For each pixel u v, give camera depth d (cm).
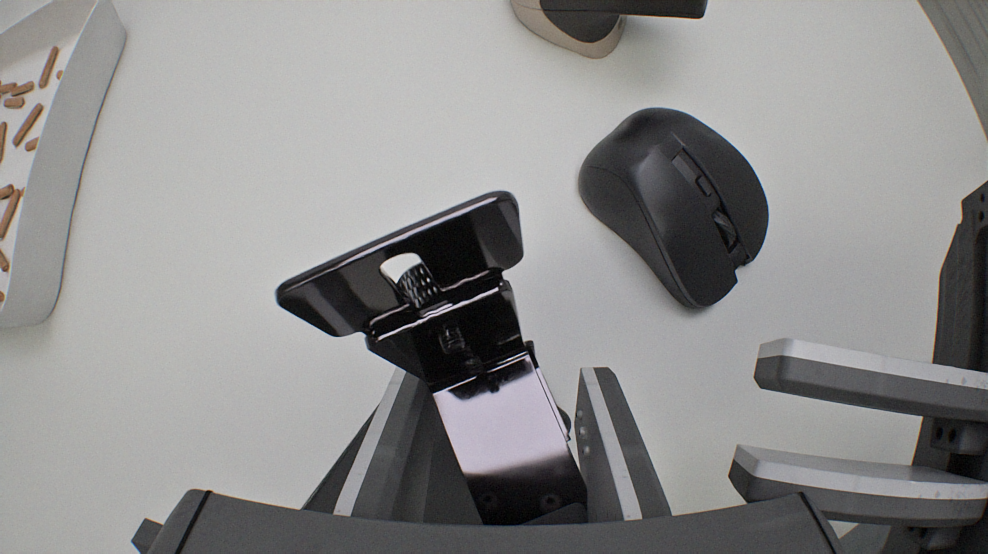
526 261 22.1
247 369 20.5
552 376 21.2
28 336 19.6
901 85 26.7
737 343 21.9
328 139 22.7
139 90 22.8
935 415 5.3
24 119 21.9
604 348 21.5
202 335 20.6
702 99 24.4
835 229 23.5
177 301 20.8
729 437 21.0
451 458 18.8
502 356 11.1
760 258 22.8
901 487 5.2
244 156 22.3
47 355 19.5
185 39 23.6
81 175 21.7
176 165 22.1
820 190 23.9
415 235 5.2
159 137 22.3
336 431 20.2
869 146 25.0
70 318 20.1
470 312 7.6
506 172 22.8
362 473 7.7
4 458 17.6
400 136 22.9
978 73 57.7
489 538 5.2
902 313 22.9
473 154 22.9
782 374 6.8
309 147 22.6
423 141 22.9
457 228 5.4
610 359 21.5
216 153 22.3
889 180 24.6
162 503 18.8
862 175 24.4
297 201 22.0
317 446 20.0
